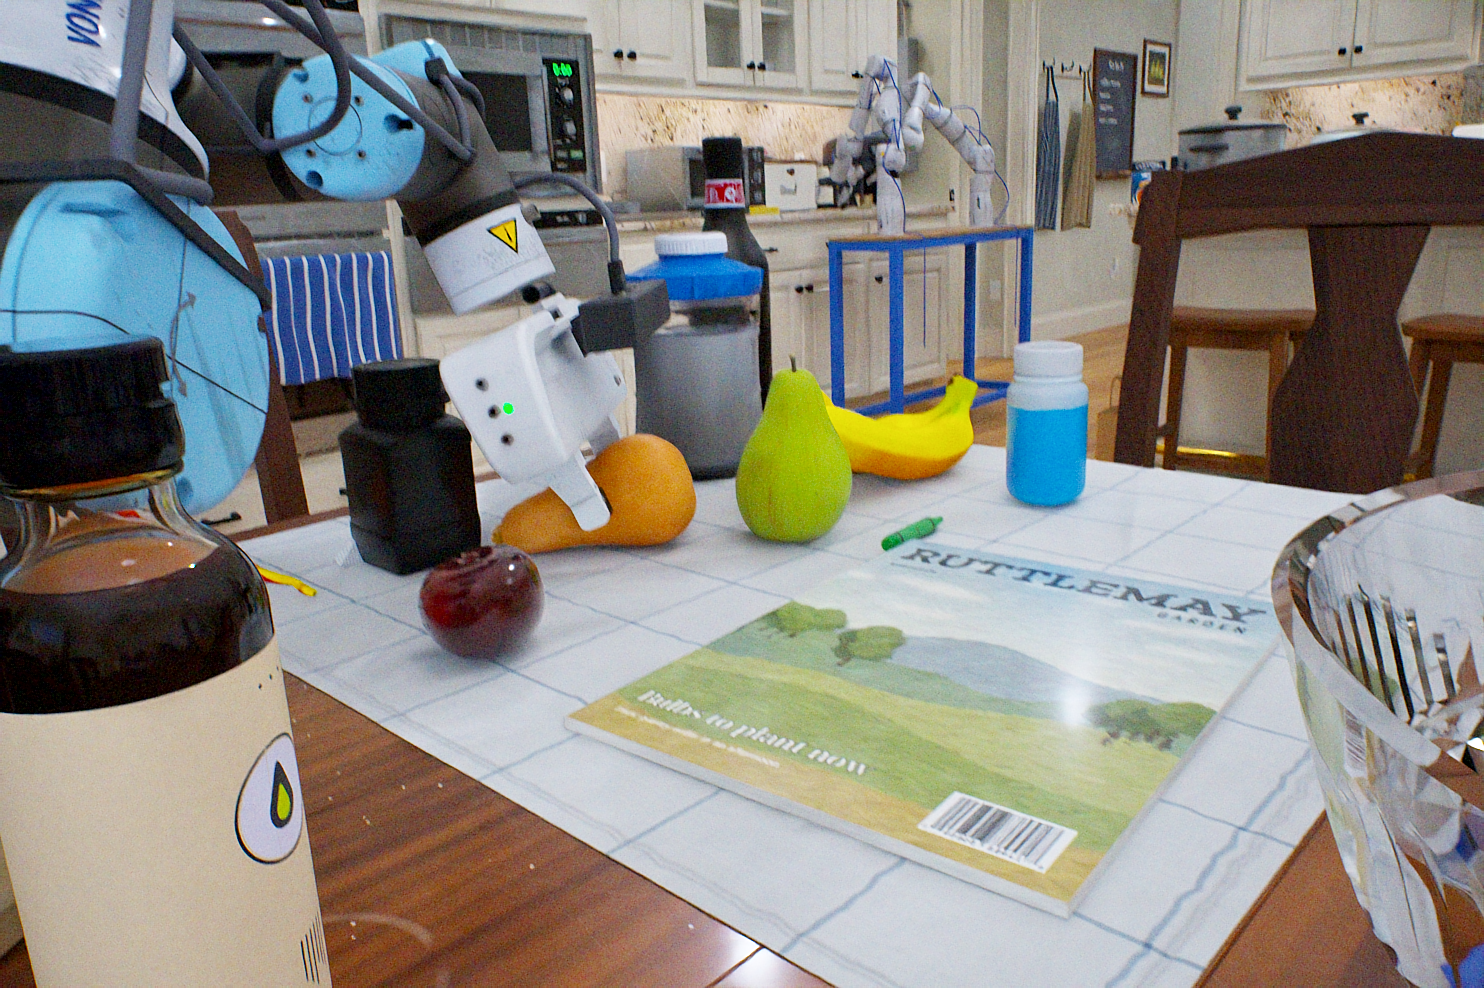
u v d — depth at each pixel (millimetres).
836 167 4456
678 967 294
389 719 446
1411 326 2445
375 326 2974
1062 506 704
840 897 320
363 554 641
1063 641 479
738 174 868
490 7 3197
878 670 458
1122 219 7800
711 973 291
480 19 3198
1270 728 407
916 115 4242
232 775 194
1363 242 989
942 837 337
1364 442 1000
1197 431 3240
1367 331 992
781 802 364
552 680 476
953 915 309
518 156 3318
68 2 285
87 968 190
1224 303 3109
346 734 436
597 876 336
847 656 473
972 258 4871
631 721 422
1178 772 376
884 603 533
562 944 306
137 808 184
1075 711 414
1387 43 4646
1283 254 2975
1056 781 366
